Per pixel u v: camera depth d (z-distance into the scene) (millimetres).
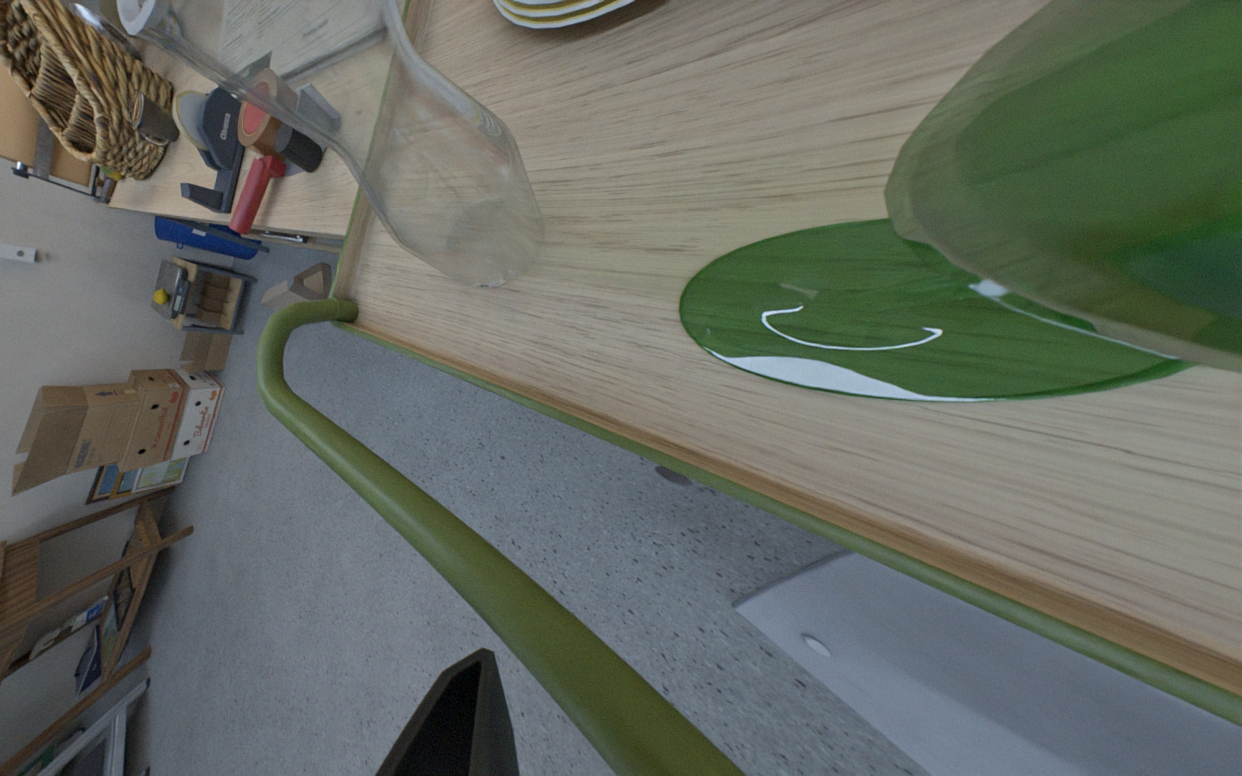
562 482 876
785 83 153
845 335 134
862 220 137
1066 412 119
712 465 143
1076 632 104
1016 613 107
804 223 142
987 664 598
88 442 1758
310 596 1427
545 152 206
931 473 125
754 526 695
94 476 2160
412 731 70
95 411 1737
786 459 137
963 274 127
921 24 141
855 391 132
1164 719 561
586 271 182
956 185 130
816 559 663
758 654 693
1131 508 115
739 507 705
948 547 123
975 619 600
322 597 1381
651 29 184
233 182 557
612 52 192
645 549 774
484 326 215
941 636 610
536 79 217
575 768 839
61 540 2154
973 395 124
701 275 155
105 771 1983
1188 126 120
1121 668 103
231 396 2163
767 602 679
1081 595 117
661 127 172
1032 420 120
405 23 275
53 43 718
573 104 200
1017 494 120
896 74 141
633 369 164
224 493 2031
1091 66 127
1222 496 112
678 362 155
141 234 1972
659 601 760
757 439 141
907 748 625
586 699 93
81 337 1901
